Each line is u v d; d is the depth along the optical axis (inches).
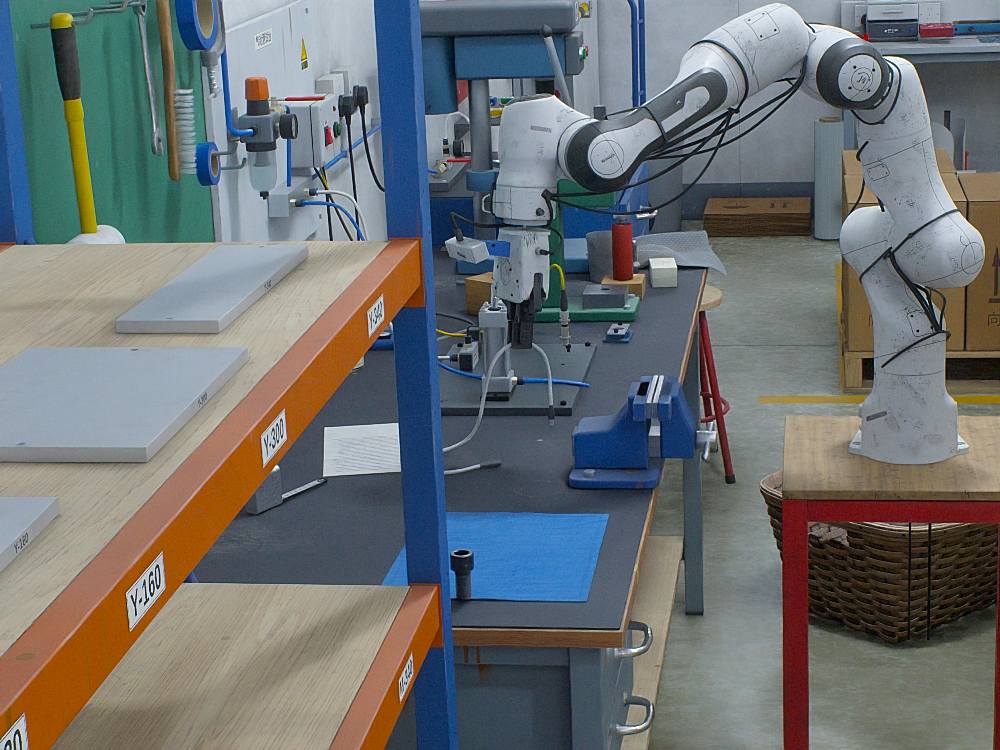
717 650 178.51
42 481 58.47
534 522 111.89
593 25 344.99
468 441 126.85
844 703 167.11
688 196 357.26
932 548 173.03
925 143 122.77
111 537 53.70
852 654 176.46
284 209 138.45
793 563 125.46
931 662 174.15
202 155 116.69
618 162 114.56
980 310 247.38
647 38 350.96
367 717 79.72
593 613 99.29
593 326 153.02
